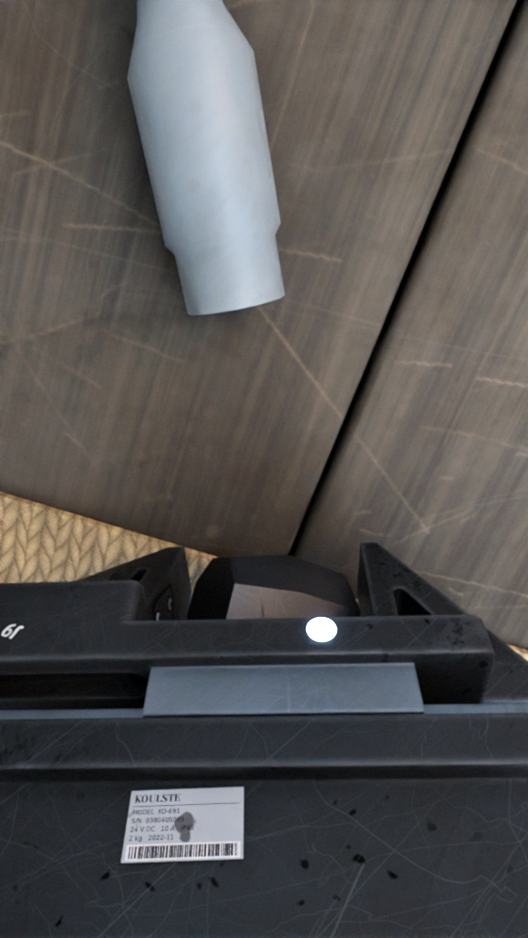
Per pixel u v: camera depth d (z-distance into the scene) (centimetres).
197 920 6.8
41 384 14.6
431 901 6.8
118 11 11.9
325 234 13.5
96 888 7.1
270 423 15.0
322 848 7.3
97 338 14.2
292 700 8.8
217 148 10.8
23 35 12.0
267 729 8.2
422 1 12.0
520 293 14.0
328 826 7.5
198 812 7.7
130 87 11.3
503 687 11.3
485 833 7.3
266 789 7.9
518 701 11.1
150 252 13.5
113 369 14.5
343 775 7.9
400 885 7.0
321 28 12.1
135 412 14.8
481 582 16.7
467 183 13.1
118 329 14.1
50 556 15.9
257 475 15.5
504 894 6.8
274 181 13.1
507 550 16.4
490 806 7.6
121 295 13.9
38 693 9.9
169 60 10.3
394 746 7.9
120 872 7.2
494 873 7.0
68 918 6.8
